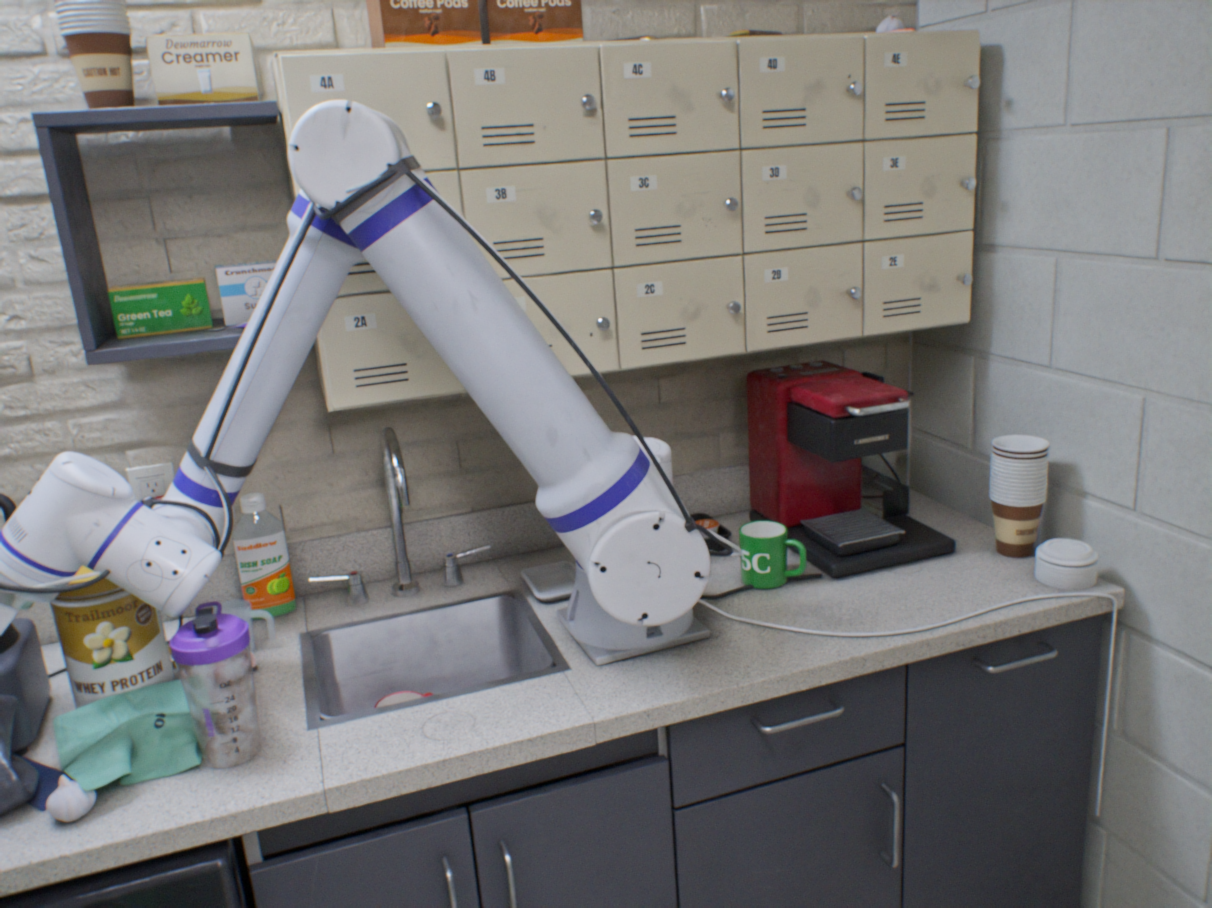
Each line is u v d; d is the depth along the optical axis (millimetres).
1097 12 1509
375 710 1369
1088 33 1531
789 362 2004
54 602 1354
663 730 1415
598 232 1543
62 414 1588
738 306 1626
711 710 1366
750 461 1908
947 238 1757
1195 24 1359
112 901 1135
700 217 1593
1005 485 1673
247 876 1324
